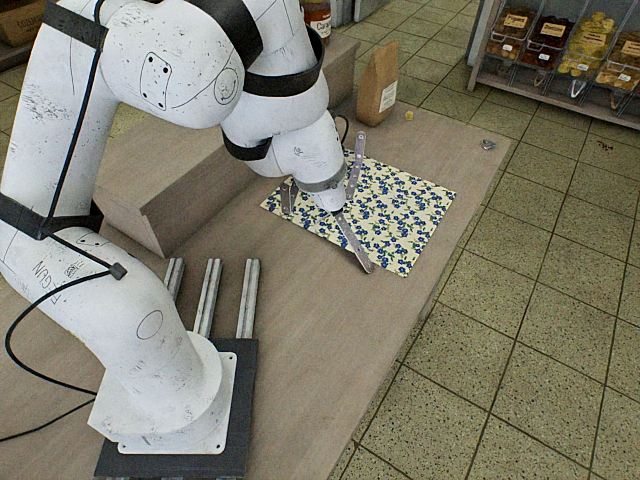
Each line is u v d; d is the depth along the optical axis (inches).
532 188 77.71
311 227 30.25
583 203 75.21
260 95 15.43
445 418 50.11
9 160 13.24
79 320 12.41
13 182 13.35
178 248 28.92
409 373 53.82
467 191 33.15
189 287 26.80
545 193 76.85
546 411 50.76
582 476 46.13
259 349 24.05
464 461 46.99
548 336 57.50
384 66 35.24
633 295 62.15
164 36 10.75
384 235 29.83
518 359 55.22
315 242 29.45
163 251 27.65
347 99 41.93
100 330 12.41
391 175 34.15
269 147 19.95
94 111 13.94
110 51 11.36
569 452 47.73
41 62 12.52
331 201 23.23
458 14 131.84
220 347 22.99
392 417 50.13
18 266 13.31
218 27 11.15
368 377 23.02
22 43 105.31
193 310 25.69
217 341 23.22
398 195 32.59
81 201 15.14
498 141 37.63
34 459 20.07
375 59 34.24
